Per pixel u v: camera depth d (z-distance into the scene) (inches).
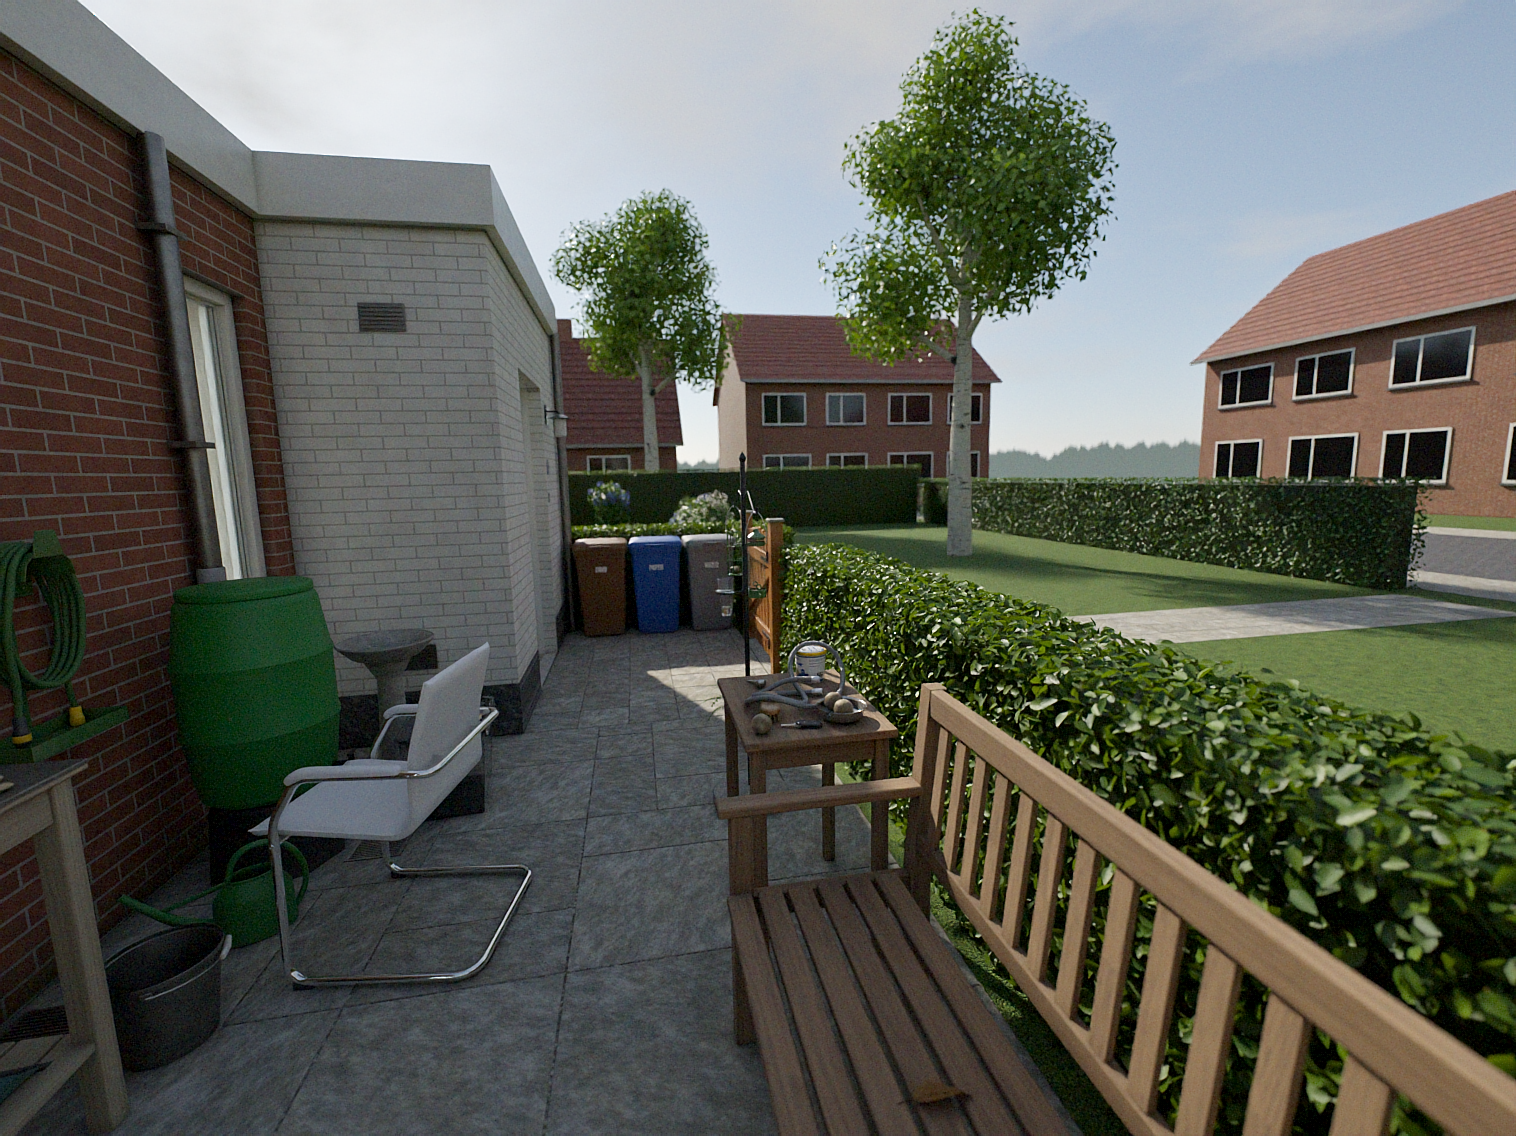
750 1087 60.98
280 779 92.42
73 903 55.17
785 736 70.89
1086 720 56.92
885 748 73.05
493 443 138.54
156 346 97.95
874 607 107.48
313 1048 66.26
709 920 84.03
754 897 64.01
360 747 141.43
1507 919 31.10
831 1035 46.96
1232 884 43.21
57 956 55.38
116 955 67.12
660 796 117.06
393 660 121.12
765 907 61.04
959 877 58.65
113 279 90.32
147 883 91.18
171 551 99.02
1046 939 46.12
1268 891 41.74
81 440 83.79
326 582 136.06
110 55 88.51
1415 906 33.18
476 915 86.04
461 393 136.09
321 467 133.04
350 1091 61.46
